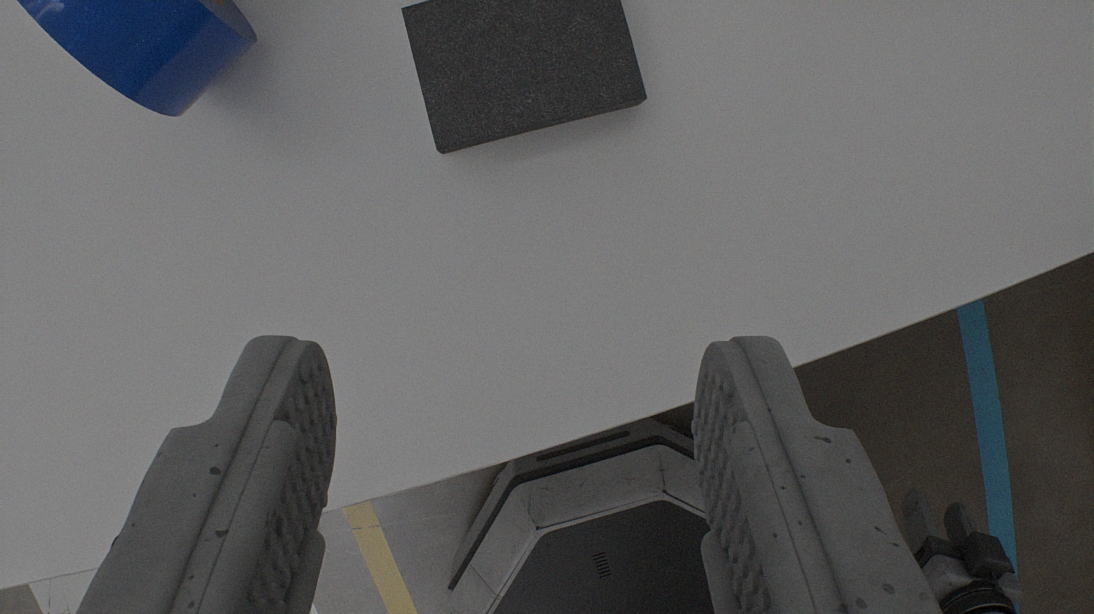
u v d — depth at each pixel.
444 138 0.323
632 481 0.924
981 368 1.159
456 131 0.323
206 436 0.087
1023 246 0.362
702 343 0.362
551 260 0.355
